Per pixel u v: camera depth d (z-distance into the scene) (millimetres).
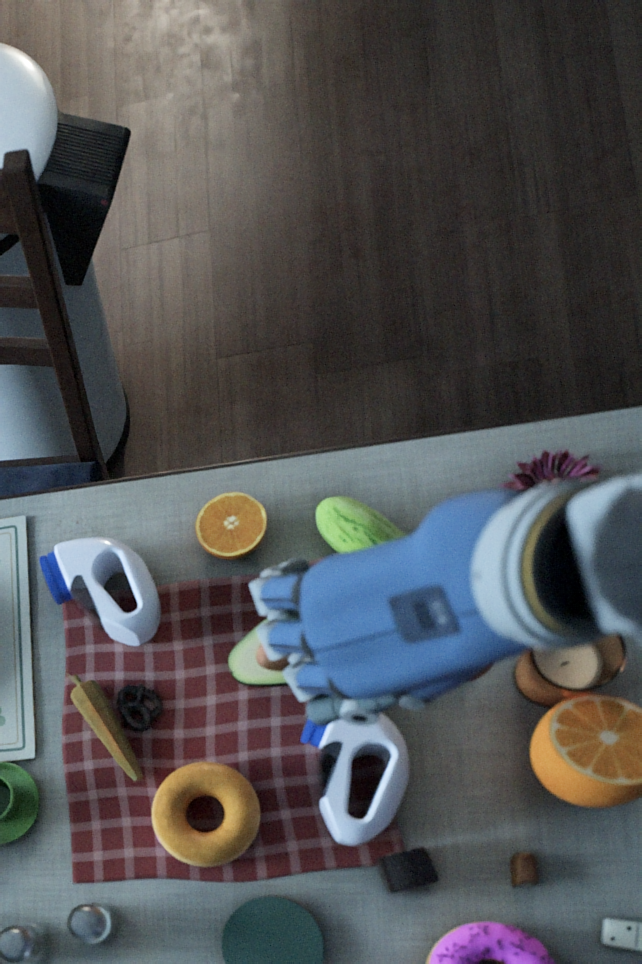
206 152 1855
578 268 1589
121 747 881
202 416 1744
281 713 864
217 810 864
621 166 1601
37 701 940
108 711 889
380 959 797
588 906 758
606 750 714
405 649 556
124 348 1823
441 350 1632
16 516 986
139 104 1927
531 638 462
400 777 770
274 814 847
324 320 1709
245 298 1766
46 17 2046
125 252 1866
